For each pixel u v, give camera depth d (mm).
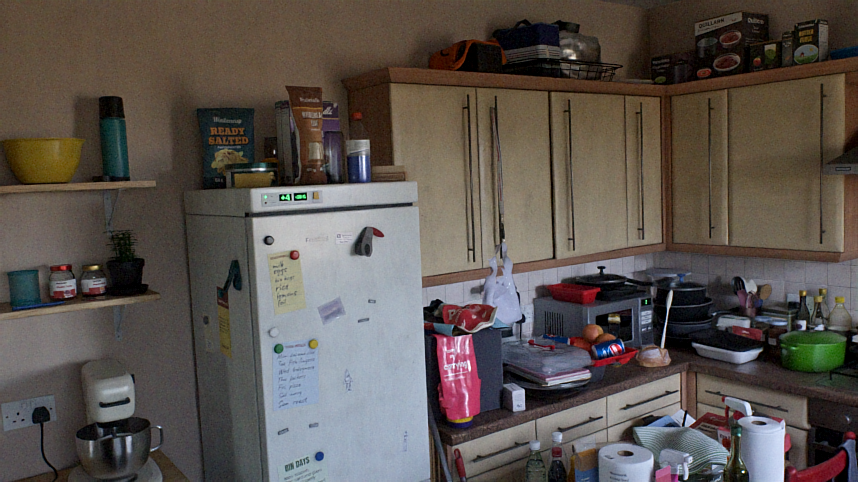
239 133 2339
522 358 3279
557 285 3370
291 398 1983
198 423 2488
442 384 2427
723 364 3050
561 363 2768
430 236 2647
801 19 3179
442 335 2451
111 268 2154
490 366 2574
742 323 3258
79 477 2060
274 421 1956
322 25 2695
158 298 2174
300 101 2093
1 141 1973
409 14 2924
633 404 2952
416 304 2220
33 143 1954
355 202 2074
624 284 3439
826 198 2853
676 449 2109
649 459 1873
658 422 2835
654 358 3057
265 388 1936
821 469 2288
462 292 3150
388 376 2171
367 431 2136
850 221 2852
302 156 2125
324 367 2040
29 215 2150
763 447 2098
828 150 2830
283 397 1968
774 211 3034
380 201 2124
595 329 2896
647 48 3837
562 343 2942
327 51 2713
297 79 2646
